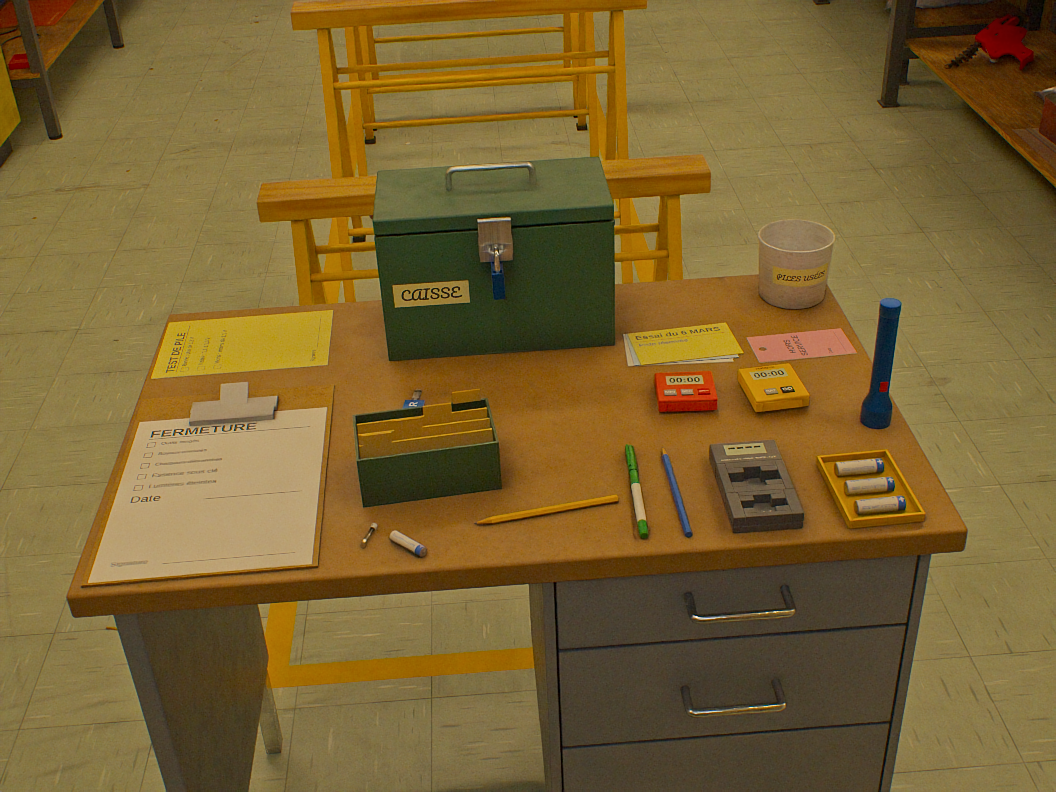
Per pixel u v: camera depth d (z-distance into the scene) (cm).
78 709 209.4
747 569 126.5
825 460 131.0
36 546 246.7
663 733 138.9
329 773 195.6
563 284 148.8
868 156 392.9
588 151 406.6
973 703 201.8
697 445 135.3
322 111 449.8
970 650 211.7
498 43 508.3
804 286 157.3
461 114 440.8
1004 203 359.5
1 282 345.5
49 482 264.7
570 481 130.9
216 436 140.3
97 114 457.9
